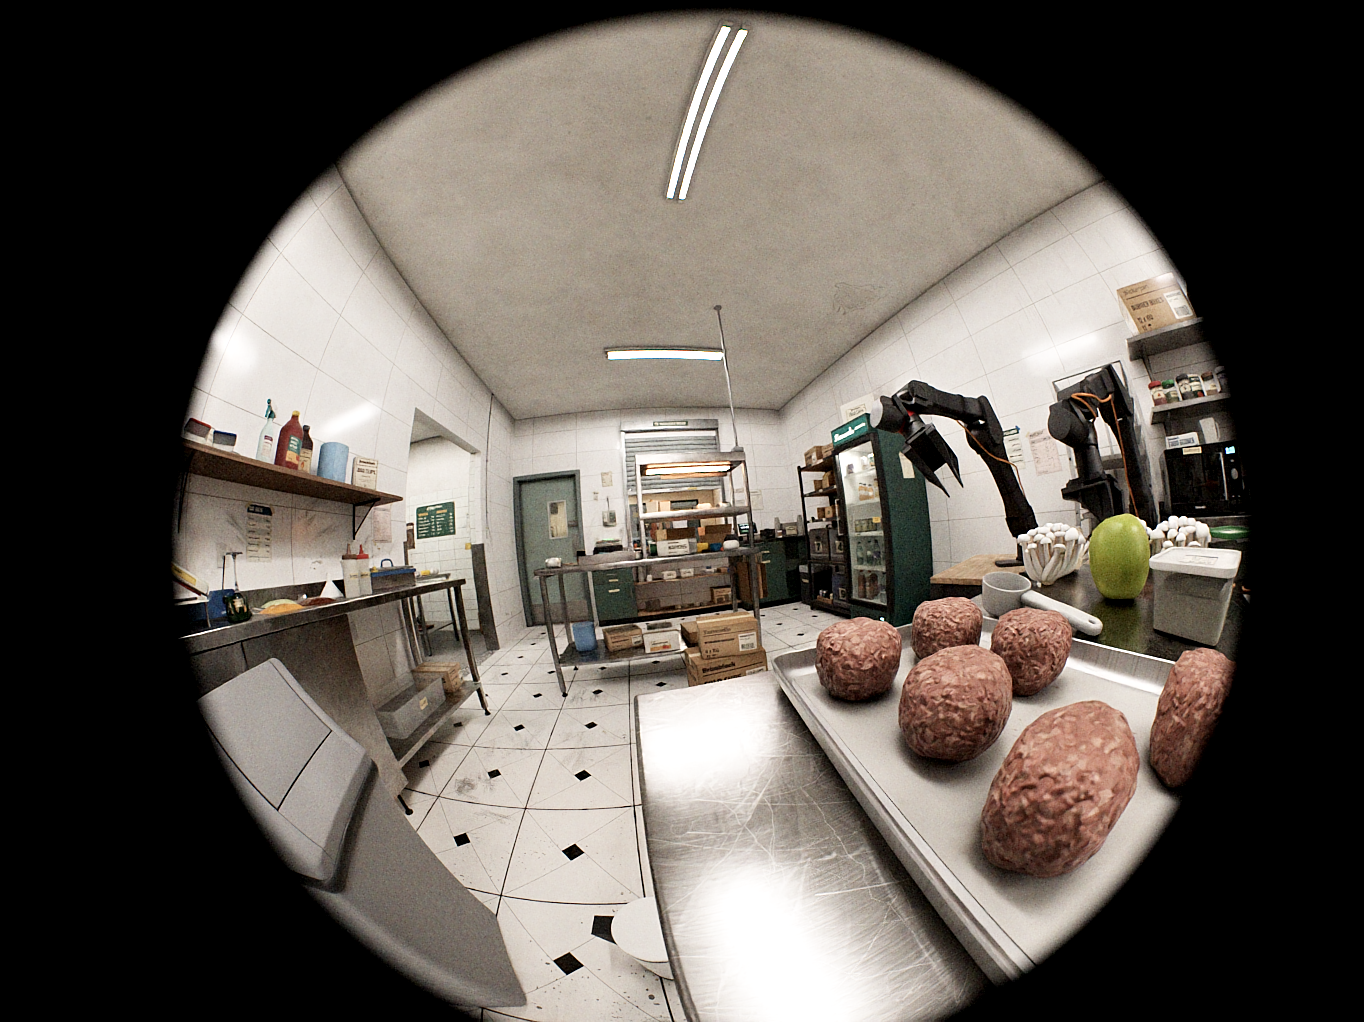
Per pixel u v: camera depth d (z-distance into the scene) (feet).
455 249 2.836
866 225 3.726
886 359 7.911
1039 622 0.333
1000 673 0.269
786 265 5.439
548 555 12.961
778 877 0.187
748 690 0.675
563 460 12.843
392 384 3.706
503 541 10.837
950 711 0.269
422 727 2.726
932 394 1.700
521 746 3.857
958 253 3.625
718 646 5.574
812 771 0.366
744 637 5.636
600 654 6.561
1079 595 0.622
